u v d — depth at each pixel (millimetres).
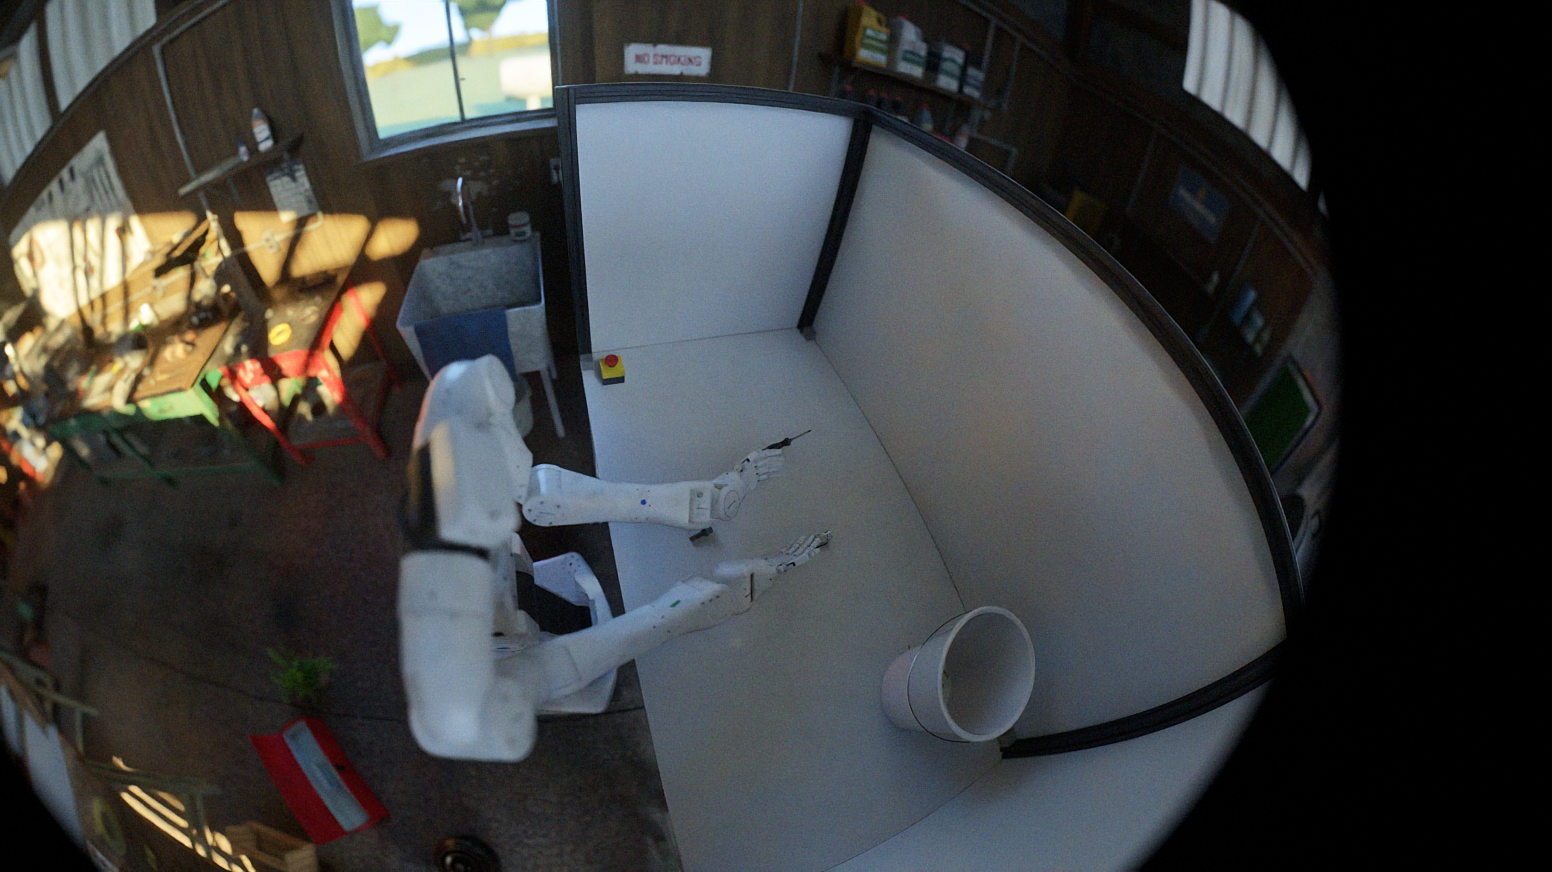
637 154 928
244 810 541
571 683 506
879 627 734
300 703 1047
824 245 1201
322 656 1228
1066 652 373
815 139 944
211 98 942
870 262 1048
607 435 1153
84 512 1320
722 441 1132
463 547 404
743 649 744
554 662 520
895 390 1021
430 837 748
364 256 1742
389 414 2184
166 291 1451
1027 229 521
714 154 954
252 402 1503
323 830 559
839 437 1124
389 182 1525
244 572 1424
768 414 1193
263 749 708
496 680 327
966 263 705
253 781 683
